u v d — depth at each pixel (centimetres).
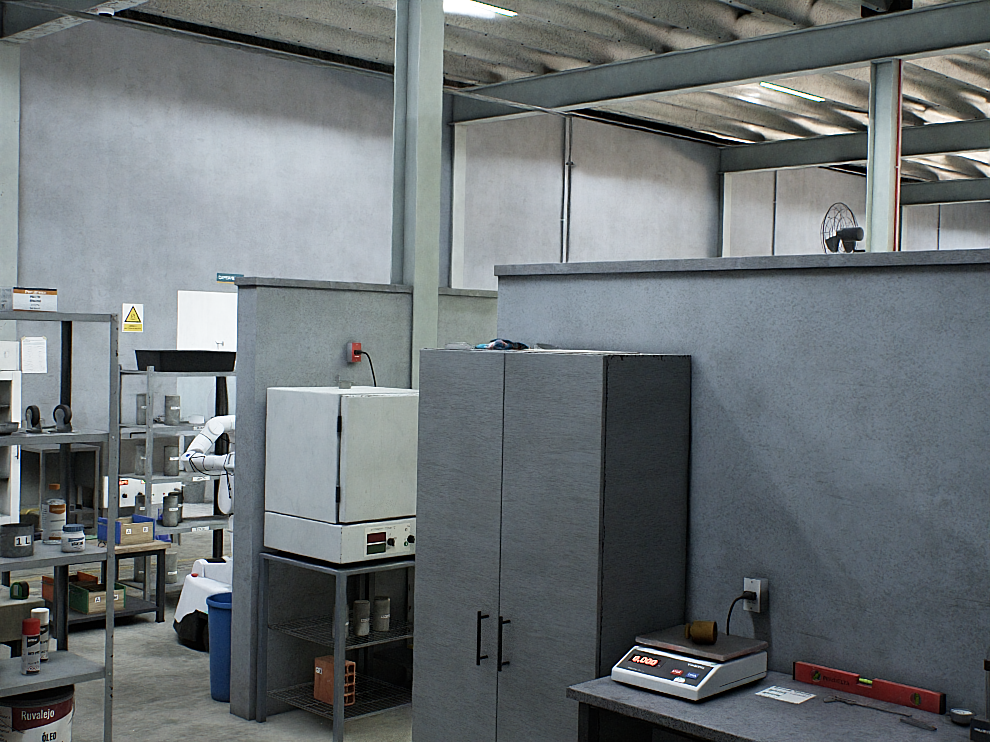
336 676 558.1
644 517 381.5
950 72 1247.7
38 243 1062.0
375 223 1316.2
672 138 1663.4
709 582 391.1
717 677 343.7
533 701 385.5
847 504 357.8
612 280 418.5
